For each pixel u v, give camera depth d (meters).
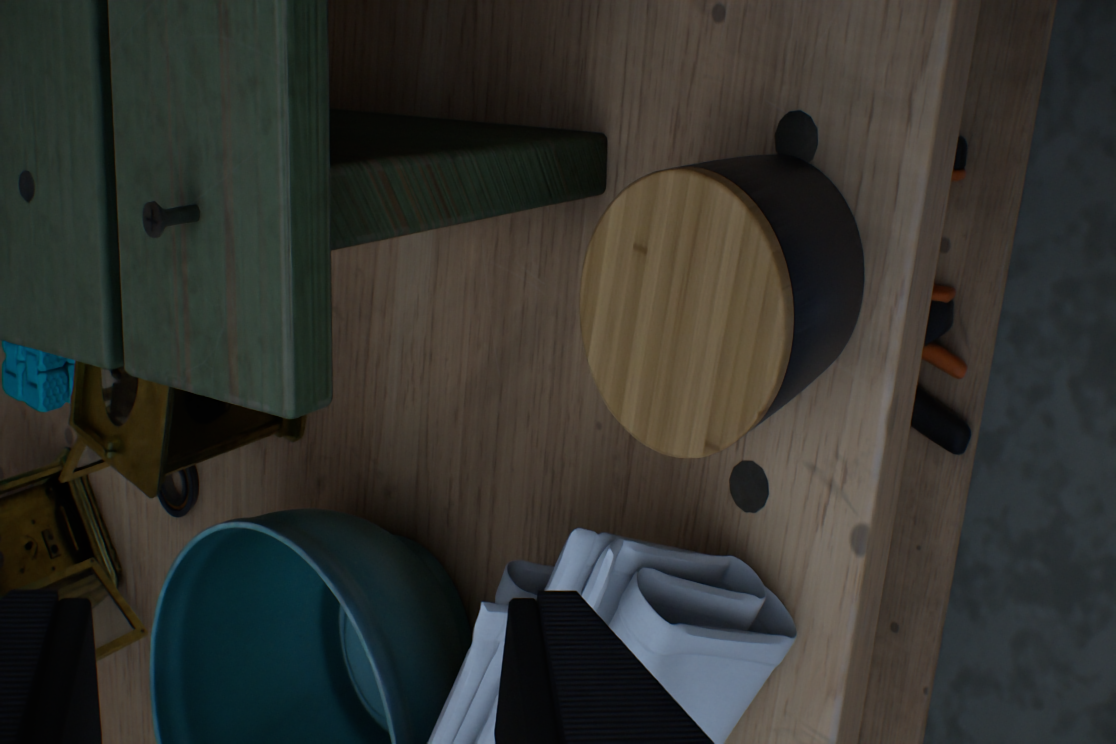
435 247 0.573
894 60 0.444
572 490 0.551
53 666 0.067
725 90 0.482
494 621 0.437
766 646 0.470
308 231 0.331
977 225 1.062
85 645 0.070
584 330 0.417
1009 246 1.060
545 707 0.071
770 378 0.382
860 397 0.470
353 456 0.622
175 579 0.557
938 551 1.124
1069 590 1.302
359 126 0.495
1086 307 1.251
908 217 0.450
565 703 0.070
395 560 0.540
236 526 0.523
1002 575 1.338
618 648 0.075
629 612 0.431
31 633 0.068
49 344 0.388
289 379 0.332
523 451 0.562
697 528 0.518
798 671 0.502
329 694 0.632
